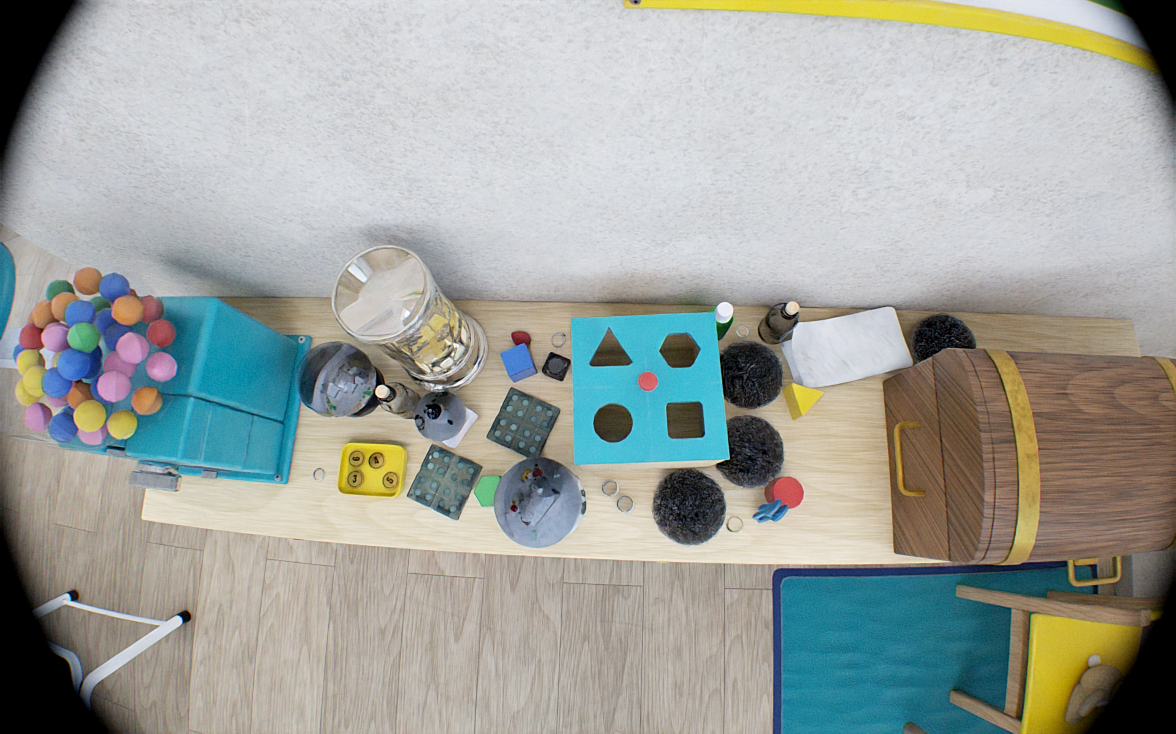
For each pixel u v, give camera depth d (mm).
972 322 752
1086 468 493
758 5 290
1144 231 501
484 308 784
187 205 542
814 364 721
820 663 1152
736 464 676
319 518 706
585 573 1232
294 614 1221
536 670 1175
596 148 445
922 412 623
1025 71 328
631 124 415
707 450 589
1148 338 827
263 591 1238
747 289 717
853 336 739
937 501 577
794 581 1206
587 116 408
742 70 356
